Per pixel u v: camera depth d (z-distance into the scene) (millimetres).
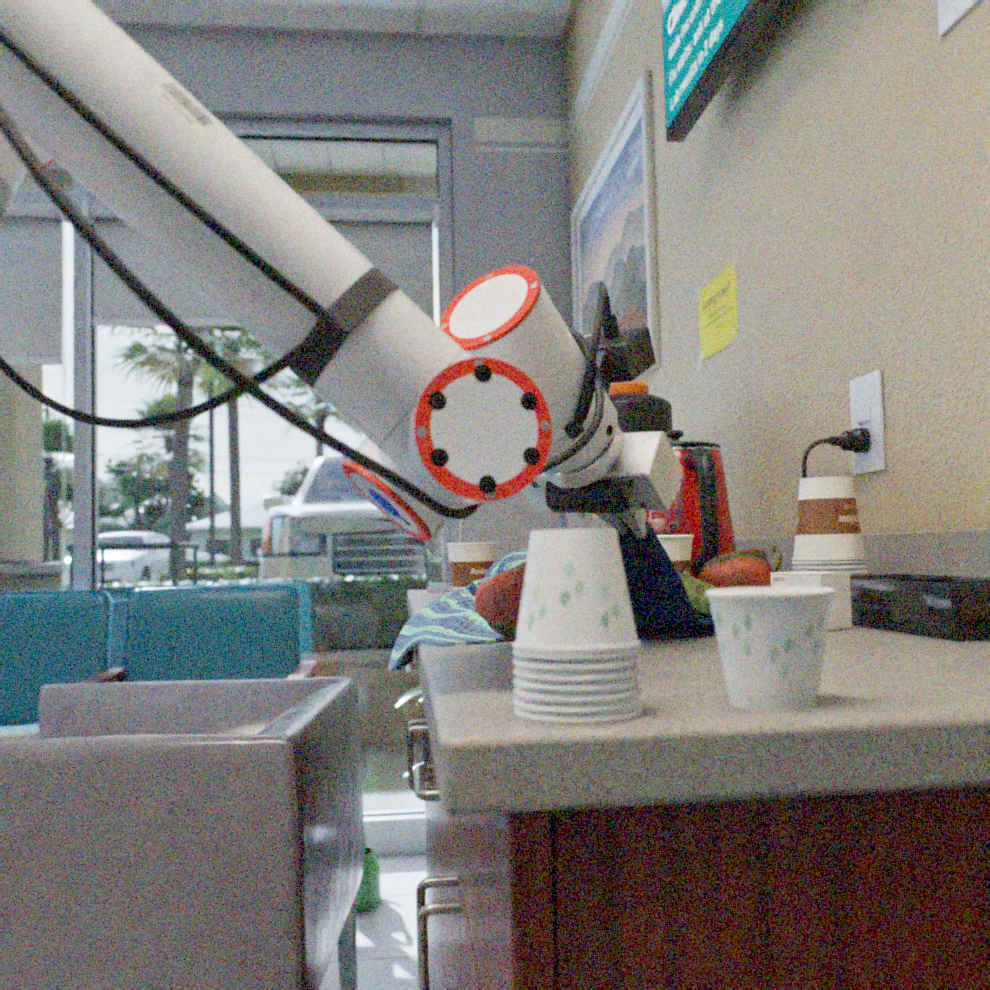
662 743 422
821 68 1350
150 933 1388
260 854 1395
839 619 874
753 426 1630
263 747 1411
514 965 422
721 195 1768
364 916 2630
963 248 1021
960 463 1033
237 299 517
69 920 1389
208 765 1404
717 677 581
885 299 1185
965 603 753
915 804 444
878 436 1198
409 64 3242
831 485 1057
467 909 708
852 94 1261
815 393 1387
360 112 3215
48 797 1398
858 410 1247
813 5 1372
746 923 432
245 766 1406
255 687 2037
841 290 1301
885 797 442
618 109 2555
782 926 434
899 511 1161
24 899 1389
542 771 416
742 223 1665
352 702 1968
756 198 1599
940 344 1067
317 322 508
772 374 1544
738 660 467
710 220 1832
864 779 431
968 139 1009
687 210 1973
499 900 469
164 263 3137
